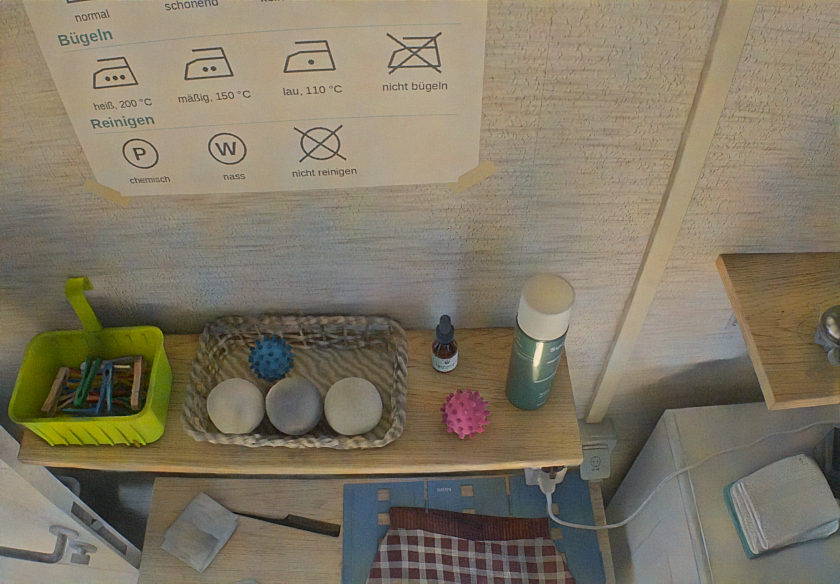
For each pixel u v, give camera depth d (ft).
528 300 2.214
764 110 2.068
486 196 2.353
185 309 2.791
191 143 2.090
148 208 2.319
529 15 1.805
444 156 2.195
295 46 1.848
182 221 2.381
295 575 3.702
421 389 2.746
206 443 2.566
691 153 2.158
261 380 2.746
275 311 2.824
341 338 2.808
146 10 1.712
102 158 2.116
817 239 2.585
